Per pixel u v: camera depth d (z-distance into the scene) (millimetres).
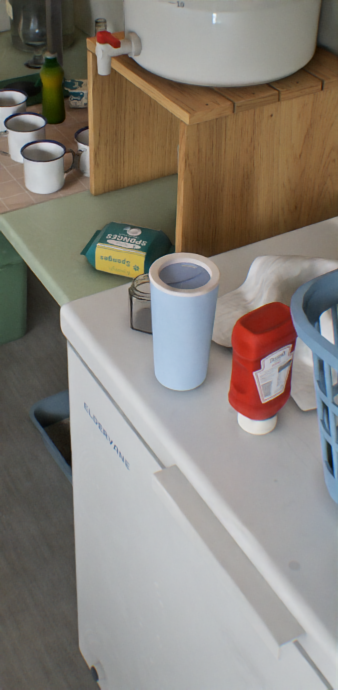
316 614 990
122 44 1559
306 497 1120
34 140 1971
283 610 1013
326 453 1102
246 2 1451
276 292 1390
